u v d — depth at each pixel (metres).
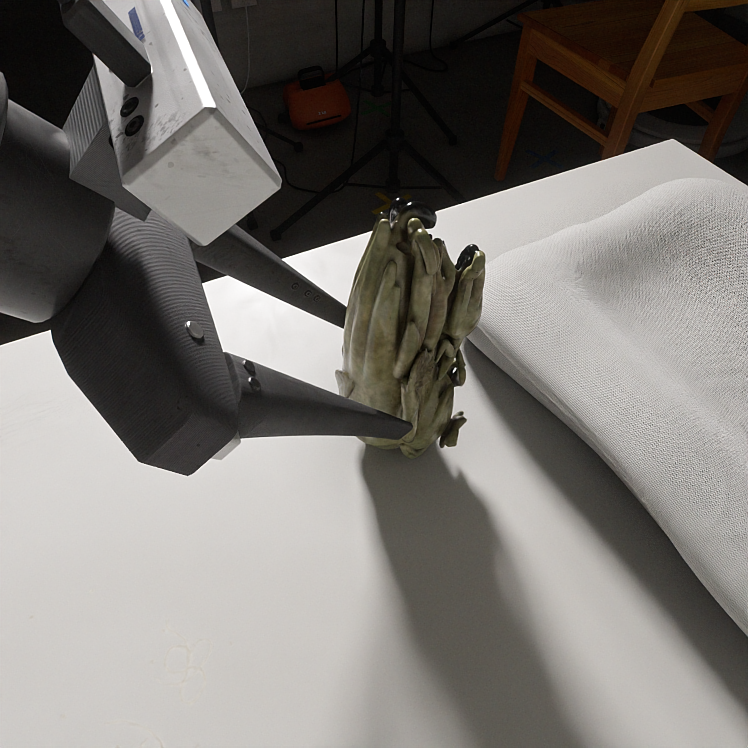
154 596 0.273
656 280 0.379
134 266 0.159
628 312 0.363
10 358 0.365
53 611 0.268
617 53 1.270
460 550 0.288
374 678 0.251
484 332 0.332
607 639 0.262
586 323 0.322
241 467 0.317
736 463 0.275
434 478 0.313
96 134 0.136
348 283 0.410
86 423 0.334
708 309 0.368
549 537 0.292
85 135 0.142
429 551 0.287
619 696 0.247
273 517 0.298
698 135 1.801
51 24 2.494
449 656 0.257
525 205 0.470
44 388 0.350
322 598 0.273
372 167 1.803
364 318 0.243
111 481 0.311
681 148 0.526
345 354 0.272
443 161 1.826
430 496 0.306
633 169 0.504
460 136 1.922
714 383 0.335
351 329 0.257
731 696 0.248
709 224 0.387
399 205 0.228
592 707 0.245
